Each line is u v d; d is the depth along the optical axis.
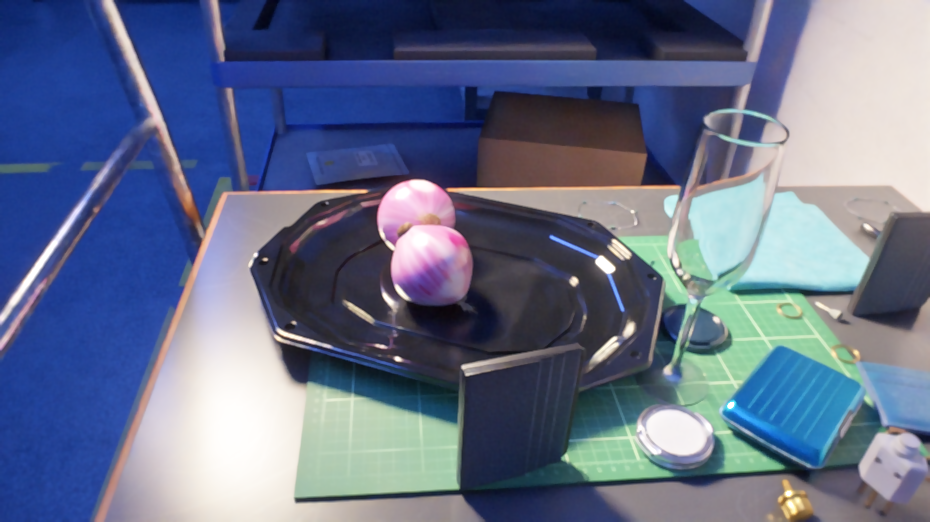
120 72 0.646
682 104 1.549
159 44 2.744
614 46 1.185
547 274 0.646
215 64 1.015
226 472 0.456
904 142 0.886
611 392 0.526
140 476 0.450
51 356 1.251
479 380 0.392
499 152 1.323
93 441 1.095
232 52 1.012
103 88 2.337
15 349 1.263
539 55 1.067
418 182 0.638
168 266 1.497
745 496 0.455
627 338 0.543
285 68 1.029
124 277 1.458
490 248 0.678
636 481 0.462
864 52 0.954
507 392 0.405
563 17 1.327
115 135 2.033
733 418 0.488
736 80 1.122
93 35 2.817
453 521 0.432
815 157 1.075
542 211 0.694
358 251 0.666
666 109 1.638
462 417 0.408
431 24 1.254
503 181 1.359
